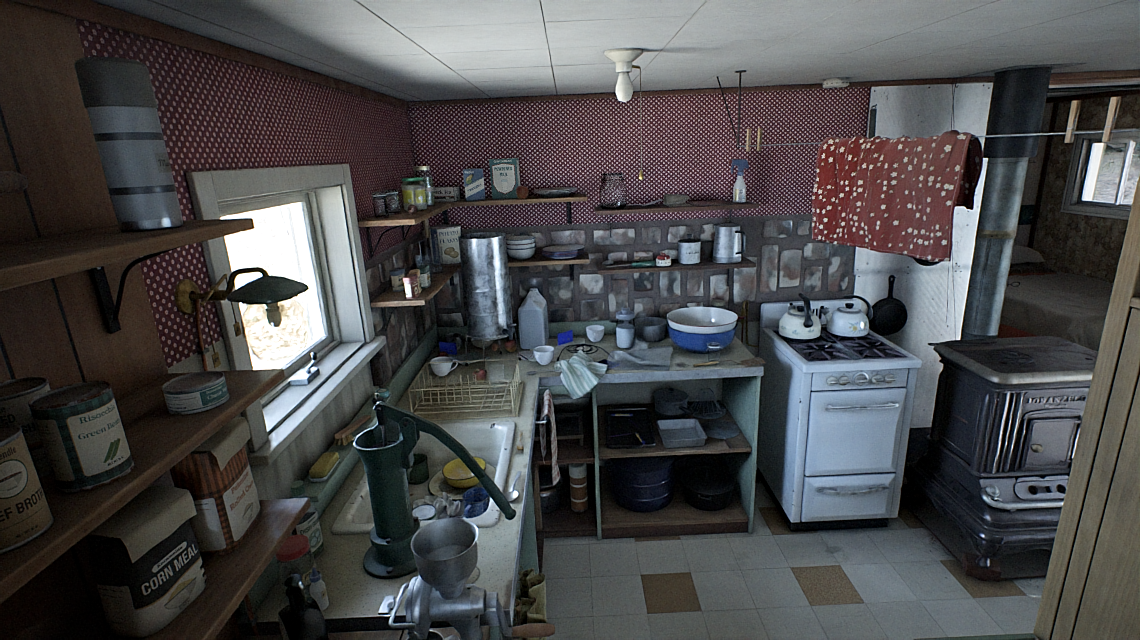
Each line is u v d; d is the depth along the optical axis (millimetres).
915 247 1558
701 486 2874
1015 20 1433
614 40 1461
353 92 2047
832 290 3072
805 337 2800
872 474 2684
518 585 2372
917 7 1242
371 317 2117
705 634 2256
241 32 1198
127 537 774
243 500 1021
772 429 2970
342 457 1661
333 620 1251
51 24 860
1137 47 2012
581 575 2600
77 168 895
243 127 1360
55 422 652
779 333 2904
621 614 2372
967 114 2826
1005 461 2511
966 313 2873
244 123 1365
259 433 1342
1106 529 1178
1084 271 4953
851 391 2560
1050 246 5292
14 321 783
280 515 1087
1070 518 1263
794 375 2635
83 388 697
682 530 2828
